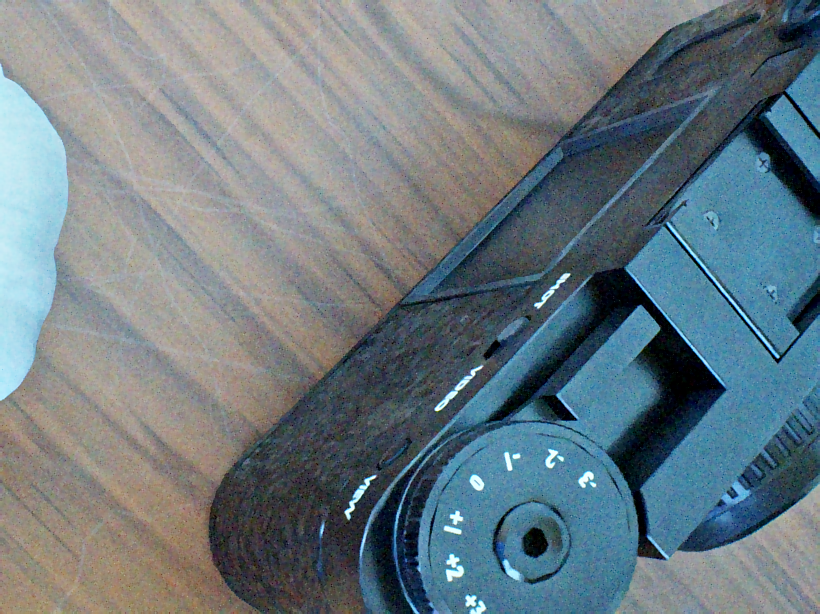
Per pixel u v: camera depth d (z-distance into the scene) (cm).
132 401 21.0
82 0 21.6
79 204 21.2
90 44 21.5
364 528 15.7
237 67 22.1
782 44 18.7
